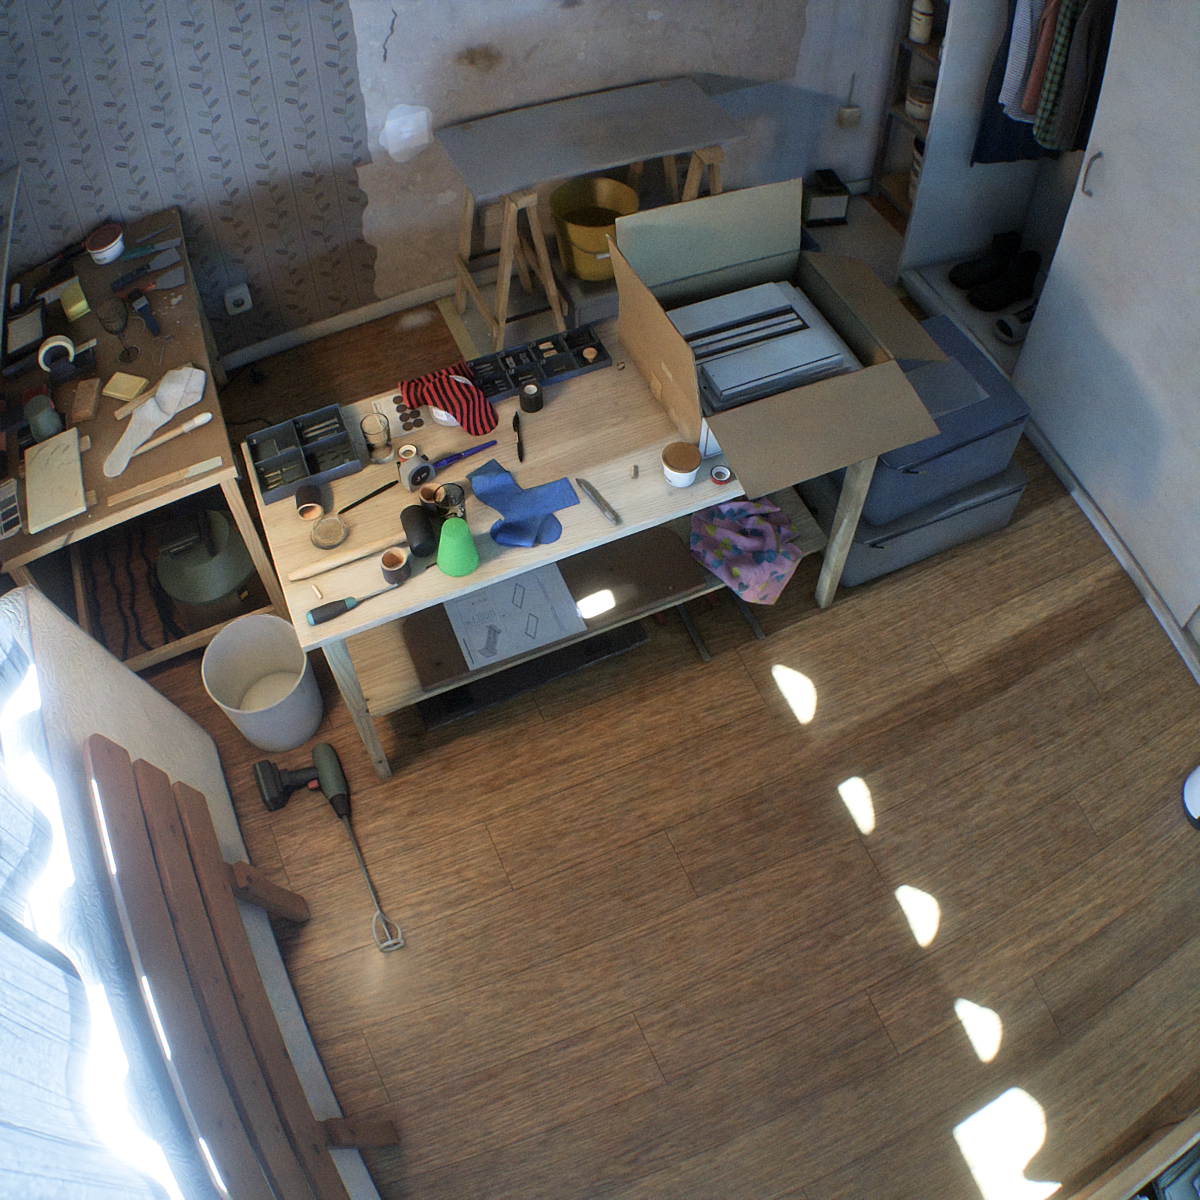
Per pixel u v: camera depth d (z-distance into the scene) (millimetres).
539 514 2140
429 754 2677
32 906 1571
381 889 2488
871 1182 2085
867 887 2483
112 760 1821
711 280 2364
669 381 2202
